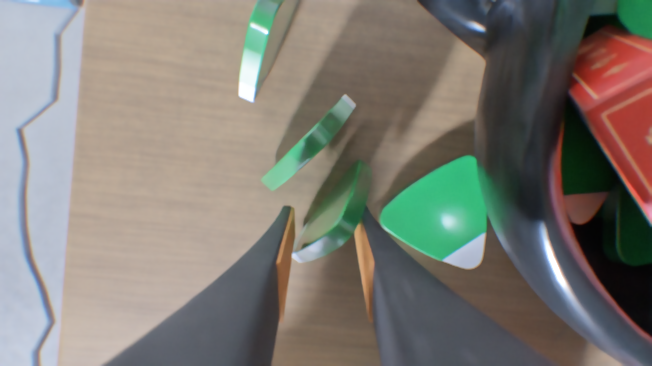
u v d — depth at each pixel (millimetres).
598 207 143
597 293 99
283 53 171
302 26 171
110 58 166
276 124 173
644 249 144
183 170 171
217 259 175
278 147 174
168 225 172
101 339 173
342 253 179
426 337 73
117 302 173
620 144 79
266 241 121
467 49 177
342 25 173
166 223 172
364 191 146
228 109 171
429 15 175
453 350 69
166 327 77
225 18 169
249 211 174
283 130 173
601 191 141
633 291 146
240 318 80
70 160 914
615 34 106
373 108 176
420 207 173
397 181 179
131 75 167
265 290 93
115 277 172
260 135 173
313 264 178
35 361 943
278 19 134
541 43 91
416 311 82
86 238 170
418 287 91
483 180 123
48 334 944
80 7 905
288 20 160
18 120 900
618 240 143
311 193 176
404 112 177
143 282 173
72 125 909
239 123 172
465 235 175
